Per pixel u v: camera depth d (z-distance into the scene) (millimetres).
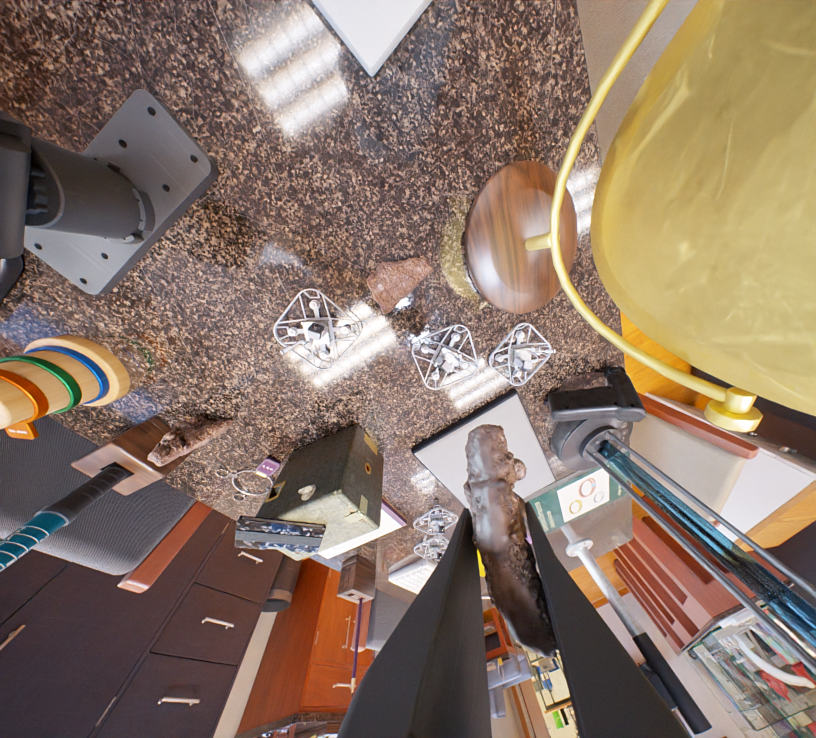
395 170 202
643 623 3321
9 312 191
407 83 177
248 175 185
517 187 208
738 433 1190
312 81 167
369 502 249
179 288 211
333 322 252
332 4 144
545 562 65
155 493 310
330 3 144
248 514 358
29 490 221
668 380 1511
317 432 311
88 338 213
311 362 267
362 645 492
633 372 1410
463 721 53
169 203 175
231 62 154
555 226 185
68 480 247
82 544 236
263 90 164
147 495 302
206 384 256
